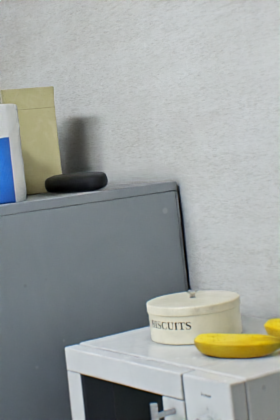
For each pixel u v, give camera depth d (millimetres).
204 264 1988
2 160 1841
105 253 1917
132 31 2128
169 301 1700
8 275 1795
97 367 1649
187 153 2003
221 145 1909
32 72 2524
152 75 2081
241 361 1475
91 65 2281
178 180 2037
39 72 2493
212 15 1896
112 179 2250
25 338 1807
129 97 2161
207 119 1938
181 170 2025
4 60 2650
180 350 1599
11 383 1785
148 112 2105
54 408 1832
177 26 1992
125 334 1787
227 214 1912
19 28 2562
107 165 2262
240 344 1482
